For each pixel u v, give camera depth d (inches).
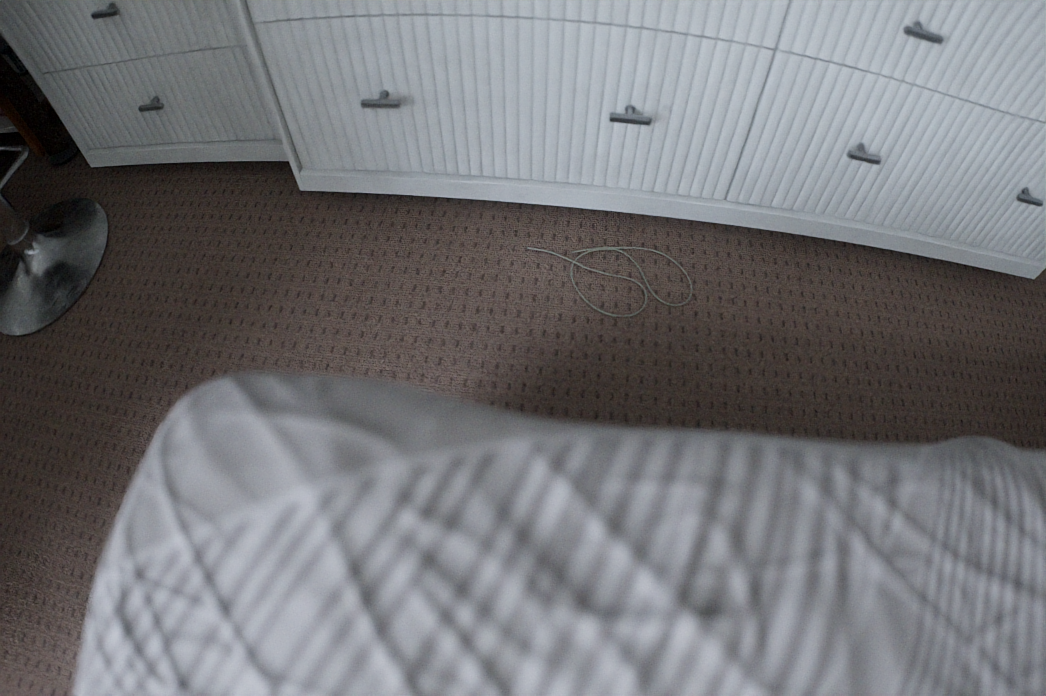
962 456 15.24
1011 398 39.94
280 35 33.96
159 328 43.27
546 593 12.54
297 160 43.84
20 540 34.79
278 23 33.12
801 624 11.76
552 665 11.54
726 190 42.08
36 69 38.72
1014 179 34.77
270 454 14.03
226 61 39.29
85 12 34.36
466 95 37.56
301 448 14.16
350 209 48.32
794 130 36.23
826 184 39.79
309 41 34.34
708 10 29.99
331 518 13.16
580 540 13.35
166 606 12.11
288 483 13.56
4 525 35.23
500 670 11.41
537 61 34.70
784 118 35.58
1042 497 13.50
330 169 44.70
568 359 41.94
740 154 39.03
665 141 39.10
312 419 14.81
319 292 44.60
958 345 42.30
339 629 11.67
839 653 11.22
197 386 40.98
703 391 40.76
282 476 13.65
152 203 49.50
